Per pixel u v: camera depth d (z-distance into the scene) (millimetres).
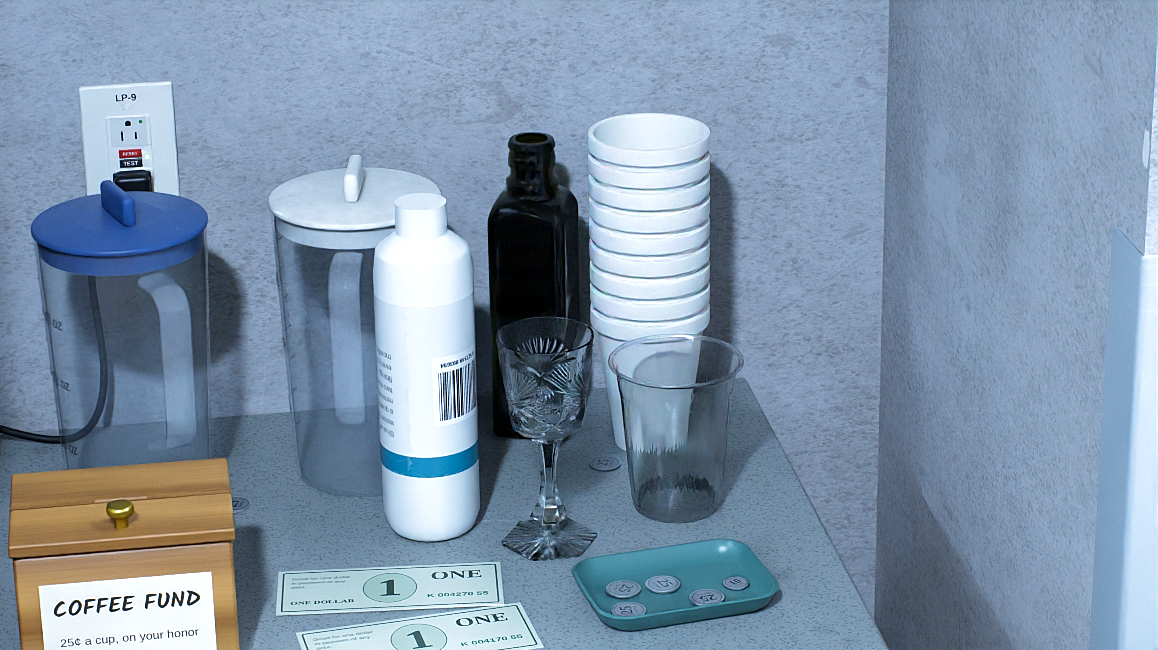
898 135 2305
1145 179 1736
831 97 2325
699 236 2194
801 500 2183
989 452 2112
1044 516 1989
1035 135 1946
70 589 1903
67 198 2258
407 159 2289
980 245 2096
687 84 2302
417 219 2044
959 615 2227
